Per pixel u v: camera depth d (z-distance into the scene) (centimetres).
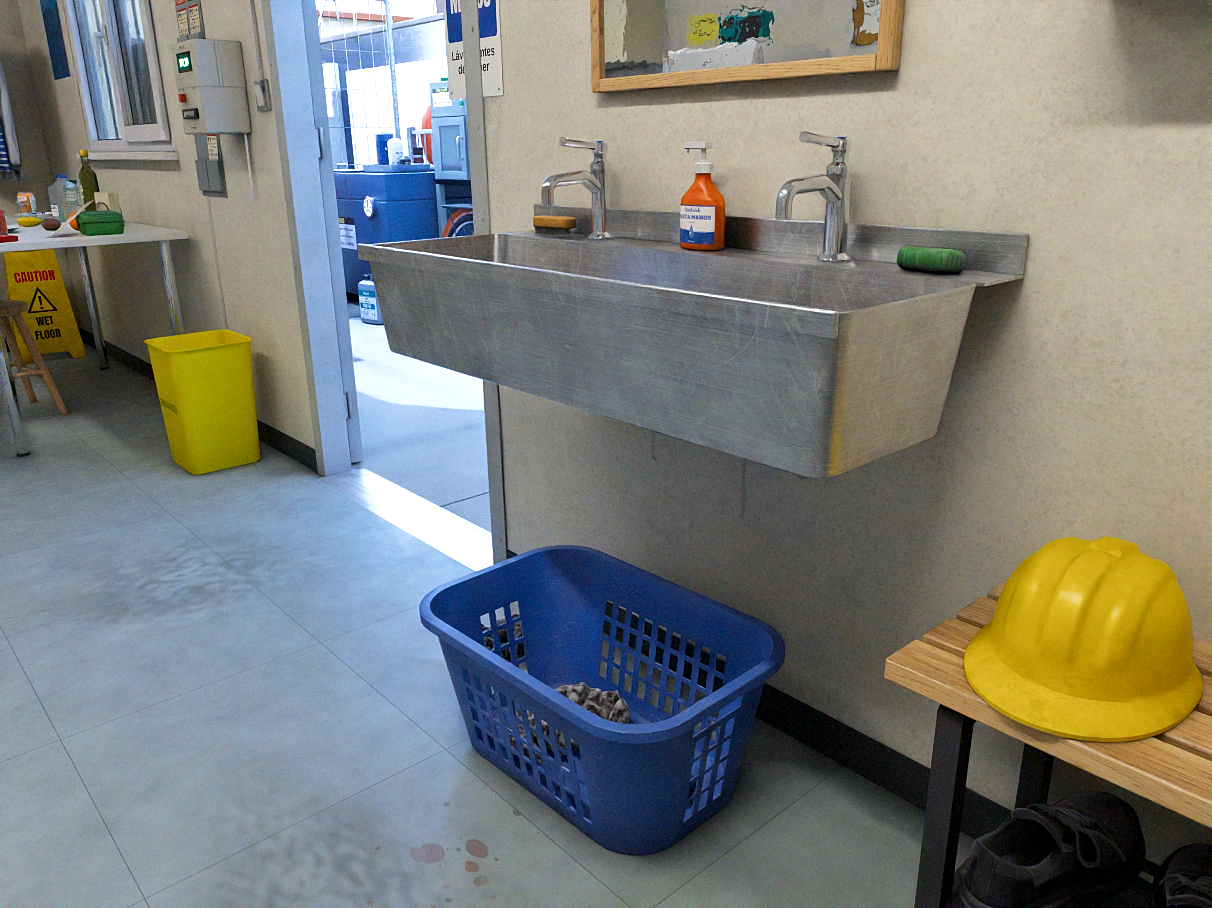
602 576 173.9
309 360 285.7
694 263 142.6
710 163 142.5
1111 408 111.3
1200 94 97.5
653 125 157.1
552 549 177.3
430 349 154.2
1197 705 95.8
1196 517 106.8
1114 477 112.8
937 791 104.6
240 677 185.0
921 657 104.9
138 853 139.0
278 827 143.9
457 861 136.5
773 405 100.5
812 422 97.4
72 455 321.8
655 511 178.9
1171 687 93.6
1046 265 113.3
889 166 126.1
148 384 418.1
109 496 283.1
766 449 103.4
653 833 135.0
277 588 222.2
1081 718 91.1
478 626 167.9
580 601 178.0
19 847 140.6
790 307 94.0
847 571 146.9
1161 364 106.1
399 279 154.5
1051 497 119.2
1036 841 114.3
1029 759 123.9
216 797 150.8
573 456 194.9
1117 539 101.9
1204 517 106.2
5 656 194.0
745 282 135.6
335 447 296.3
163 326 395.0
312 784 153.5
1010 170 114.0
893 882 131.4
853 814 144.8
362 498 277.4
